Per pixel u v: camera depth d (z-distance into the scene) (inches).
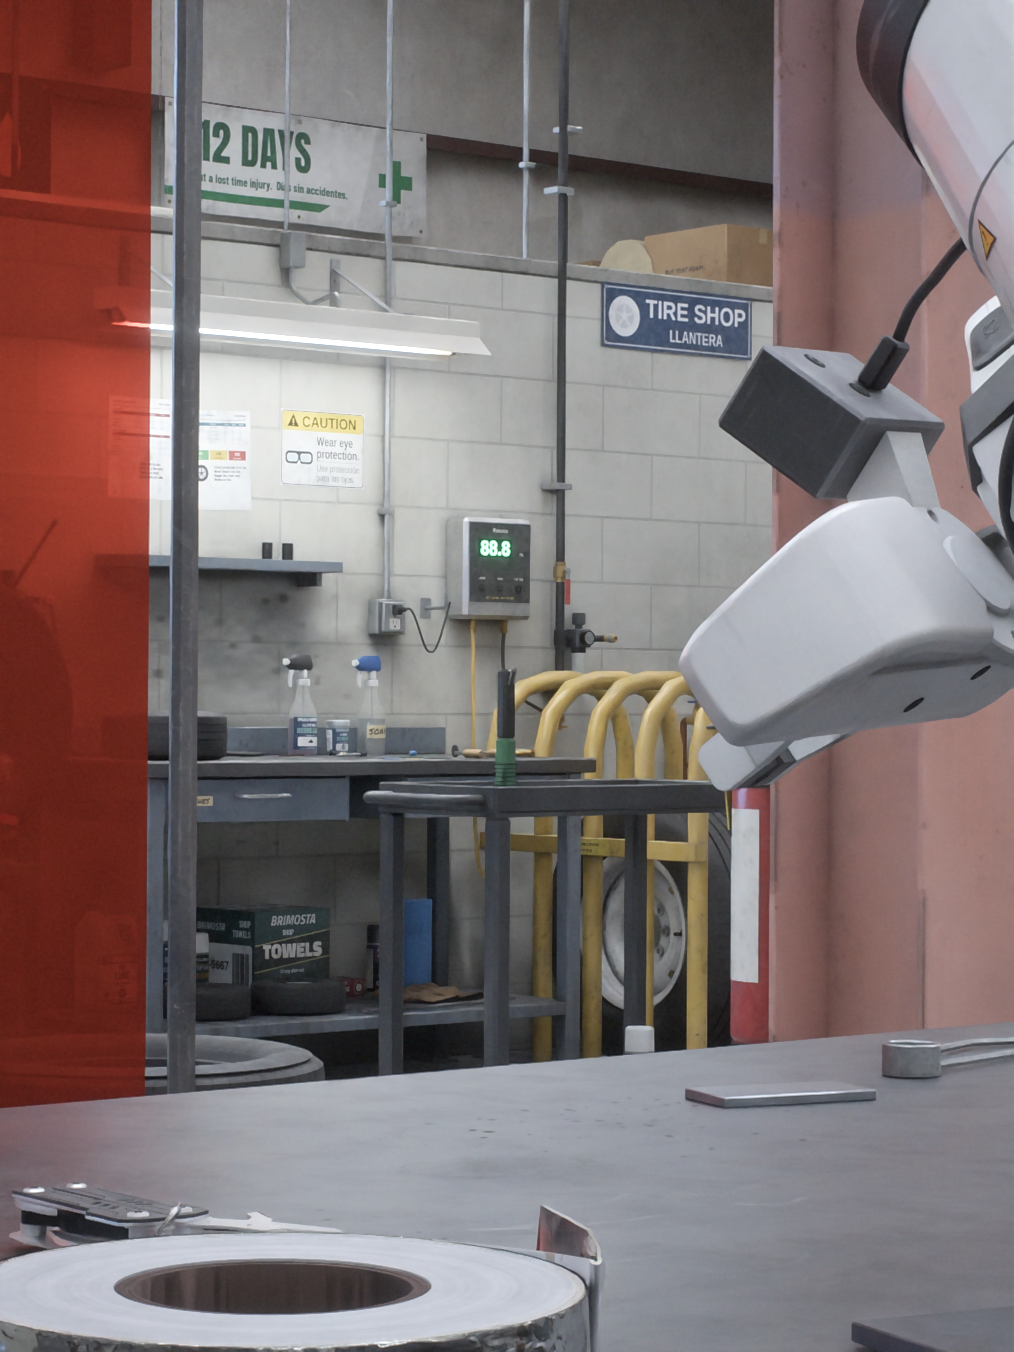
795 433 41.94
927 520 42.14
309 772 334.28
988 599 41.68
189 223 111.93
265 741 363.49
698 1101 59.32
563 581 389.77
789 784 164.05
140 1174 49.80
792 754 44.06
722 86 677.61
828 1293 40.16
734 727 39.63
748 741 39.85
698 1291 40.25
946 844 156.55
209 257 360.67
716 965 359.61
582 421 395.16
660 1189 48.64
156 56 588.89
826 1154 52.49
